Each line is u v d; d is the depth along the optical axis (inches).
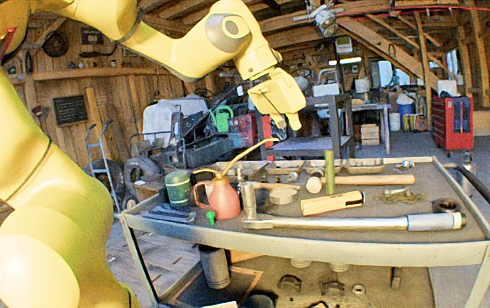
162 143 156.07
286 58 350.55
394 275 24.99
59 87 135.25
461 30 168.29
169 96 228.87
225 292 31.27
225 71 309.48
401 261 13.15
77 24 141.81
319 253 15.90
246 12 18.59
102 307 8.33
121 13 12.61
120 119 180.53
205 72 19.61
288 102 18.22
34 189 9.32
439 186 20.39
